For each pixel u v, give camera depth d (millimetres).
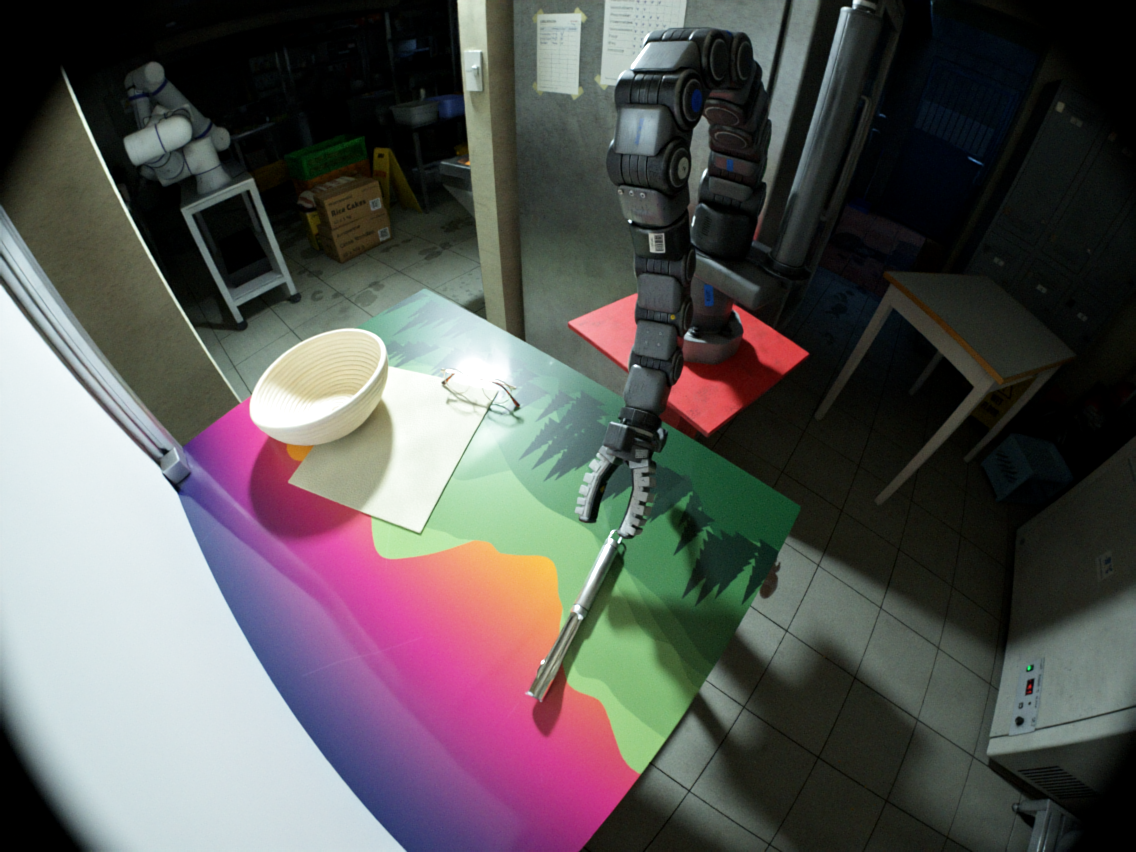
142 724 159
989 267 1680
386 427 621
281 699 370
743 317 816
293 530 507
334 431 538
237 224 3366
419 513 534
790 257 548
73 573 185
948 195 3470
